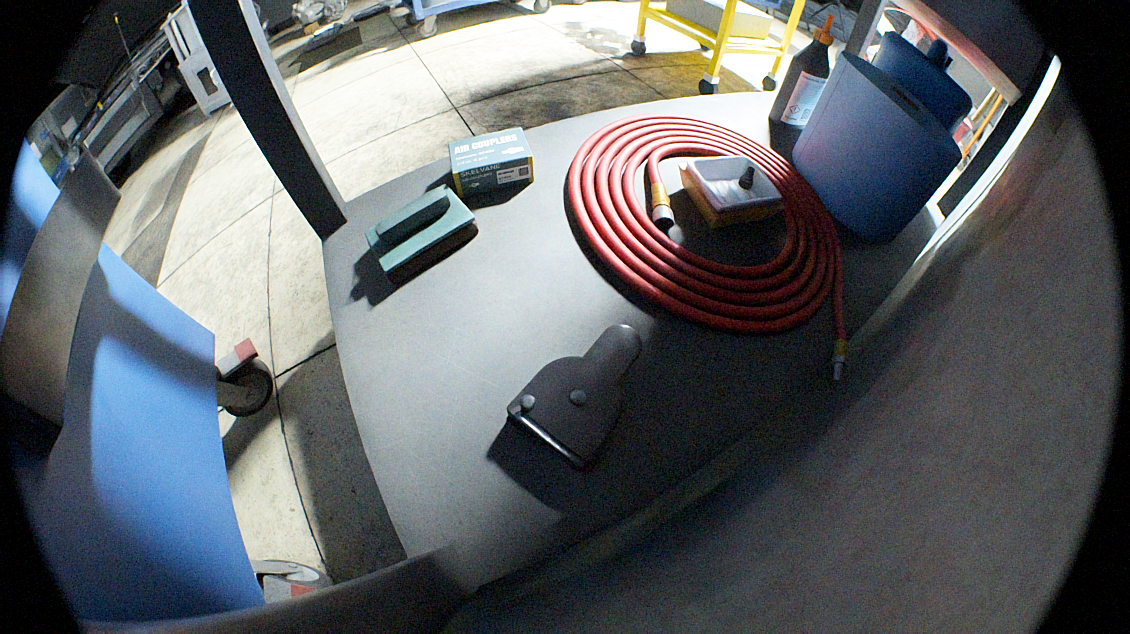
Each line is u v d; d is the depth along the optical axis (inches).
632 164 17.55
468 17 53.19
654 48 45.06
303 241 27.14
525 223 16.36
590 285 14.98
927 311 9.62
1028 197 3.86
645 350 13.79
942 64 10.31
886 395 7.21
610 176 17.25
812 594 2.96
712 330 14.19
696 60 44.05
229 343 22.69
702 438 12.33
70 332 2.90
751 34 32.61
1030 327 2.12
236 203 30.49
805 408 14.41
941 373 4.95
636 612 5.70
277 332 23.25
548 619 7.44
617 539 13.53
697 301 14.14
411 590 6.22
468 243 15.86
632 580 7.76
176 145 44.65
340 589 4.11
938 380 4.87
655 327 14.21
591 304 14.60
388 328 14.04
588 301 14.66
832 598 2.58
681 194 17.48
